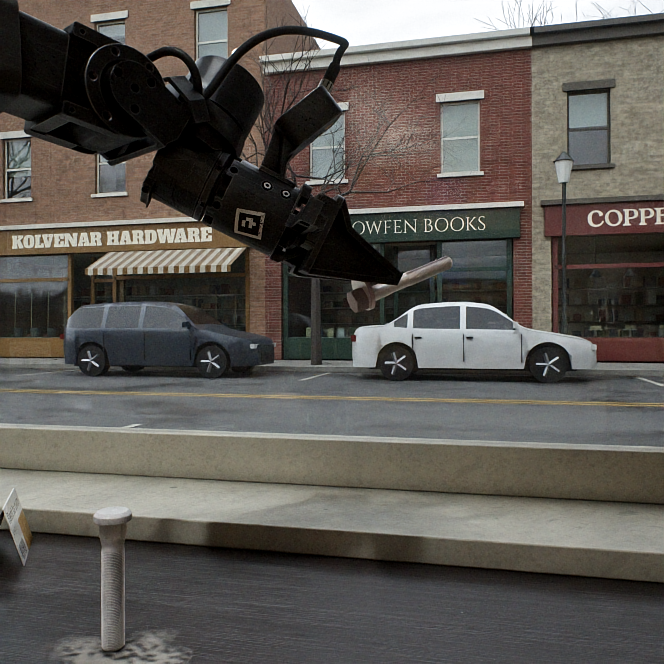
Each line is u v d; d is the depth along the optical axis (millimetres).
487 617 473
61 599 508
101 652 424
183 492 741
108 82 412
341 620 469
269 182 484
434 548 578
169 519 639
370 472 754
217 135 480
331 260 497
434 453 737
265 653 422
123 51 426
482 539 571
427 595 513
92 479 807
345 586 532
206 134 475
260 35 468
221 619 472
